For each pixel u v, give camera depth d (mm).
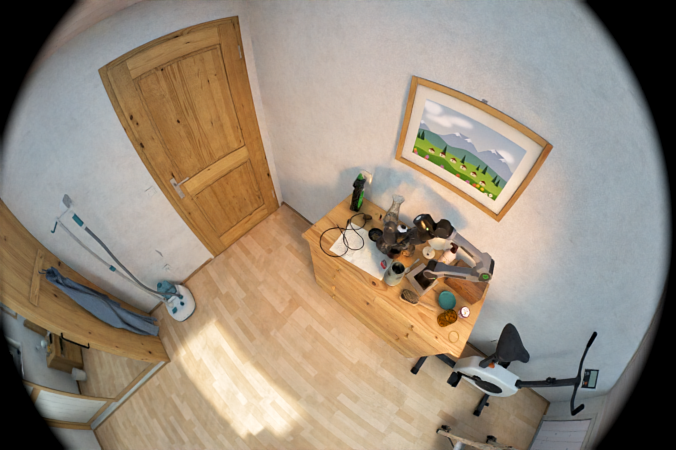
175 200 1371
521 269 773
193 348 1495
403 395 1305
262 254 2131
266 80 1278
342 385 1388
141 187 1090
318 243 1172
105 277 1050
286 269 2029
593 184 317
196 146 1284
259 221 2356
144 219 1223
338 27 680
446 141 742
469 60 461
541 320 764
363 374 1440
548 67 261
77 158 568
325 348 1580
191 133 1191
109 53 401
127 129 791
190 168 1344
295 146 1601
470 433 972
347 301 1517
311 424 1182
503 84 430
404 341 1210
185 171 1322
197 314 1703
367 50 697
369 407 1265
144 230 1262
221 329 1638
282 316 1746
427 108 707
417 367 1393
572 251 491
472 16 330
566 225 484
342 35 704
